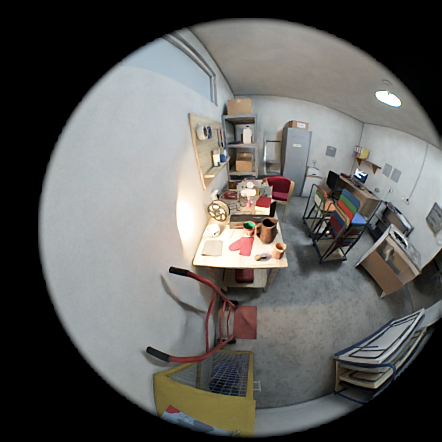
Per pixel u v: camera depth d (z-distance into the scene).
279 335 0.940
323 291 1.265
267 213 1.060
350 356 0.424
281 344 0.859
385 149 1.202
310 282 1.387
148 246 0.362
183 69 0.236
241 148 2.625
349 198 0.969
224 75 0.759
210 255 0.758
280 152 2.539
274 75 0.771
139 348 0.159
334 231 1.356
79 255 0.080
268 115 1.983
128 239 0.266
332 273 1.439
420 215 0.650
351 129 1.789
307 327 0.964
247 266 0.704
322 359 0.620
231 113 1.142
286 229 2.160
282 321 1.059
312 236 2.006
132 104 0.123
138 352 0.143
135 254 0.293
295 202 2.882
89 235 0.120
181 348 0.392
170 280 0.479
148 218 0.365
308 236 2.011
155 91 0.174
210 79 0.607
